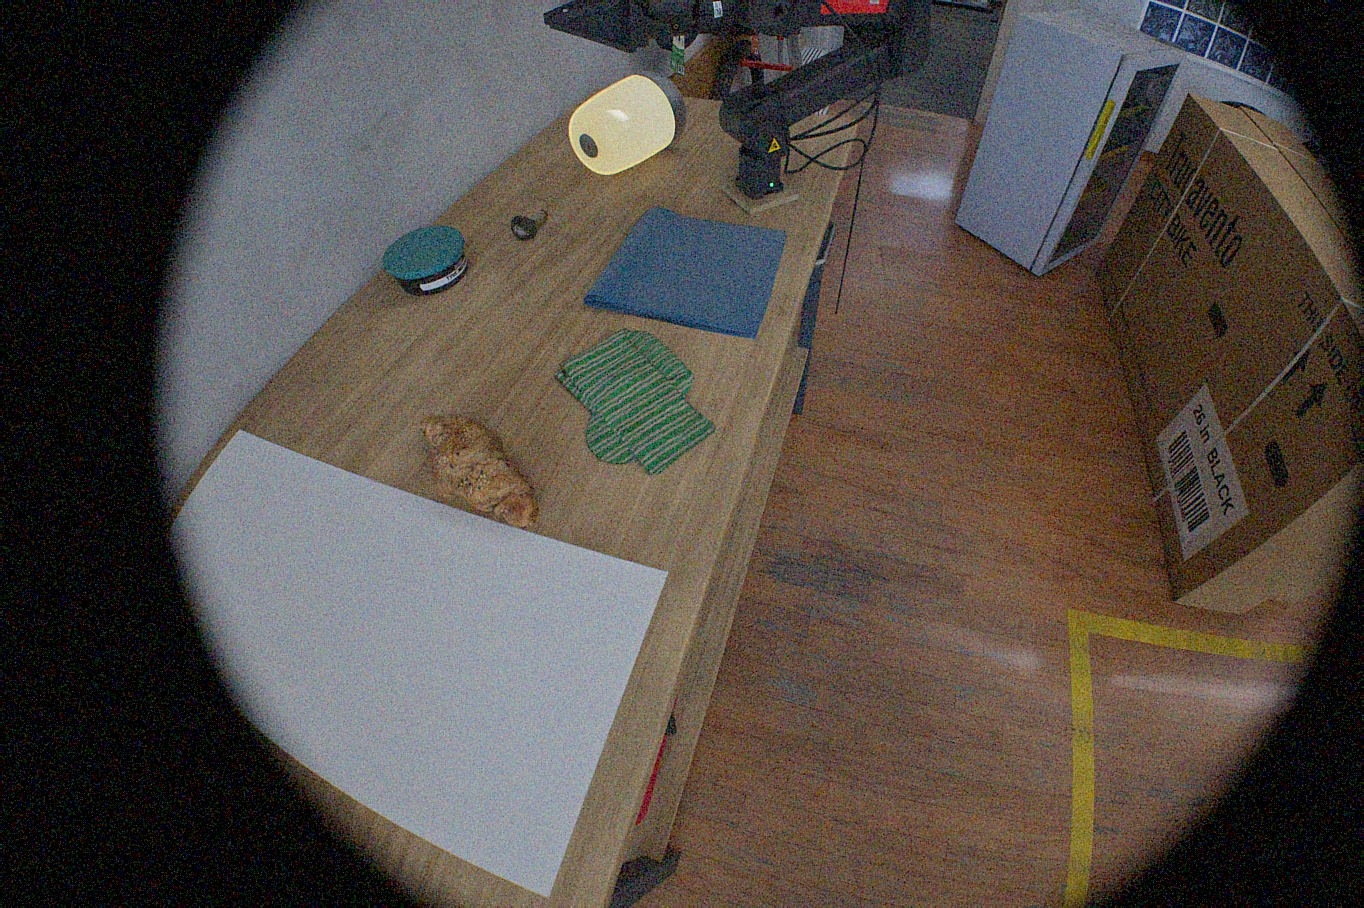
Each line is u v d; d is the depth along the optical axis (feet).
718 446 1.636
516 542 1.409
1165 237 5.317
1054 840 3.049
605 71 3.613
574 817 1.016
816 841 3.085
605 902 0.941
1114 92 5.023
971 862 2.993
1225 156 4.350
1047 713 3.583
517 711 1.143
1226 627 3.946
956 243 7.292
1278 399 3.370
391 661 1.188
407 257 2.008
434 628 1.249
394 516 1.436
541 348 1.881
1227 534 3.644
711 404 1.742
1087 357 5.942
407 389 1.740
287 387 1.726
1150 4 7.627
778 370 1.893
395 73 2.006
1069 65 5.268
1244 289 3.932
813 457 4.953
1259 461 3.461
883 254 7.055
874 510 4.621
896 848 3.059
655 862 2.234
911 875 2.956
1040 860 2.974
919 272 6.830
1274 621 3.946
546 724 1.130
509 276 2.138
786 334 1.969
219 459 1.514
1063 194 6.035
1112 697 3.639
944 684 3.722
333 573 1.316
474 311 1.997
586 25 1.635
